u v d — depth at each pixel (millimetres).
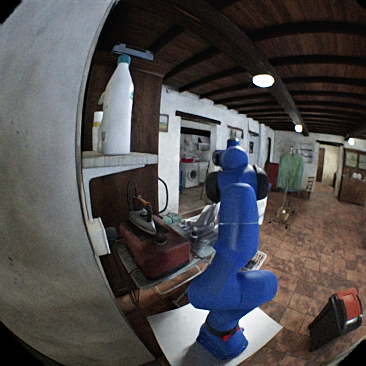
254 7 504
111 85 276
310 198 3992
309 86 1442
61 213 187
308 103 1953
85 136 734
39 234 154
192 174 5529
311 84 1365
